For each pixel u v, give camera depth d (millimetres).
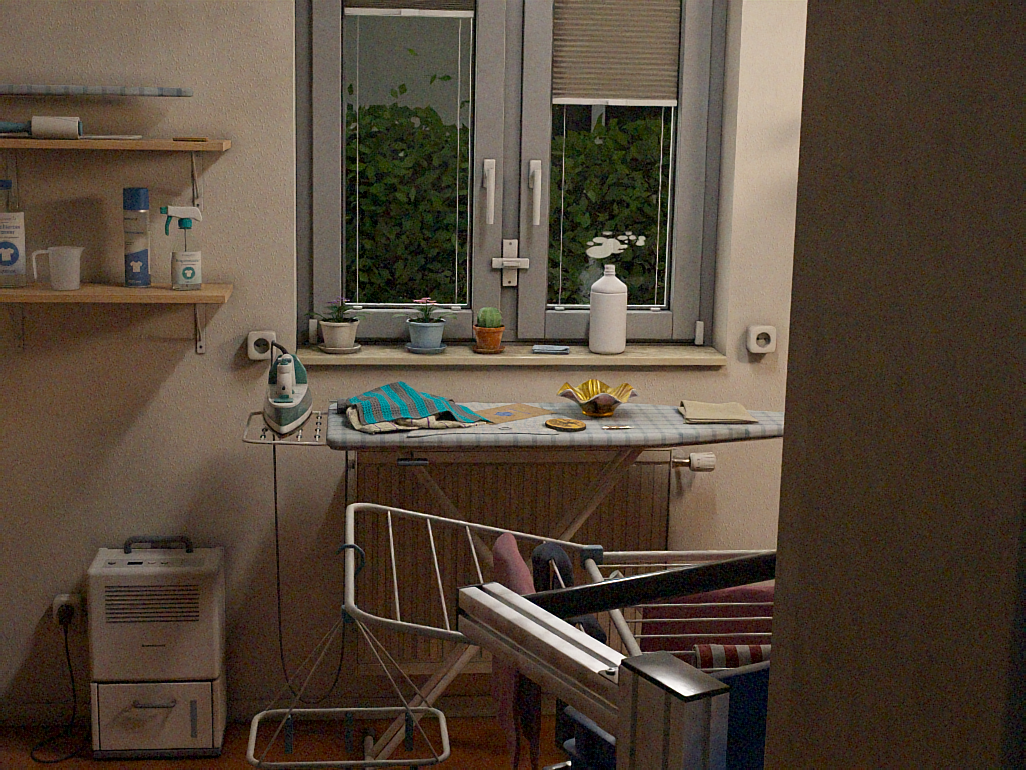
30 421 3636
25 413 3631
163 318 3623
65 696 3779
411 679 3870
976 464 290
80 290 3442
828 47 405
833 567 376
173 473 3699
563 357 3724
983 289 287
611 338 3756
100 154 3532
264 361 3669
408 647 3761
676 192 3851
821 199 386
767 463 3861
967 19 294
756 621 2100
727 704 1044
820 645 387
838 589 373
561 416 3466
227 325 3643
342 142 3756
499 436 3253
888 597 338
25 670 3755
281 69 3539
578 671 1142
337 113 3702
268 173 3583
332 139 3713
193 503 3719
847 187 366
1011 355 275
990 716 283
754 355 3801
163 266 3599
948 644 304
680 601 2091
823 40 409
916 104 321
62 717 3780
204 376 3661
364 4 3687
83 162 3532
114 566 3524
